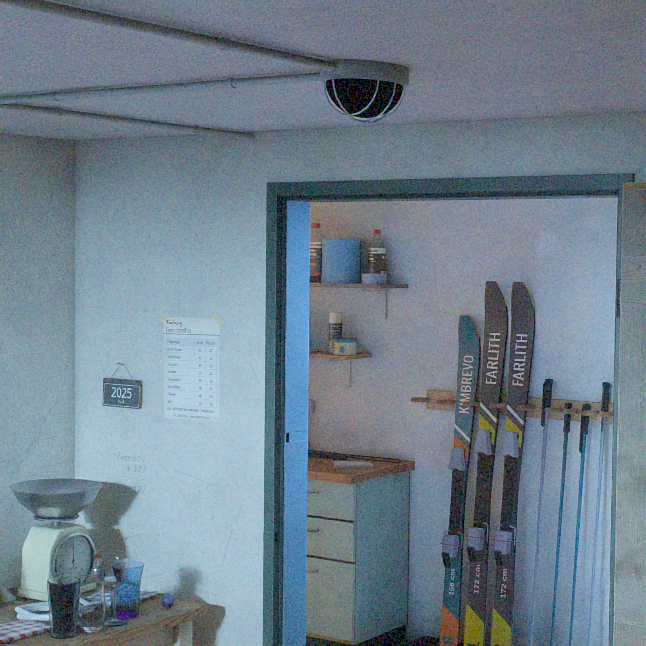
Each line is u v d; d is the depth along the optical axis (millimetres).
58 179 4235
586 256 6177
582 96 2960
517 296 6339
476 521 6377
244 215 3935
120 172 4190
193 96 3037
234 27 2106
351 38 2200
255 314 3926
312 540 6455
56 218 4234
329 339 6828
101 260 4246
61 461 4290
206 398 4034
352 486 6321
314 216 6984
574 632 6274
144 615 3803
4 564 4115
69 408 4309
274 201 3863
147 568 4185
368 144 3697
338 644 6465
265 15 1998
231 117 3495
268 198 3874
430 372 6642
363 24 2066
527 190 3438
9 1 1818
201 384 4043
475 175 3523
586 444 6209
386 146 3666
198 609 3894
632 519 3245
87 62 2514
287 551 3938
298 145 3823
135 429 4193
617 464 3294
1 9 1975
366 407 6851
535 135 3426
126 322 4198
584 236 6179
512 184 3455
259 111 3340
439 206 6583
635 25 2051
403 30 2117
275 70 2593
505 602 6288
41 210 4183
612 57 2380
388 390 6777
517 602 6428
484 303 6452
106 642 3593
